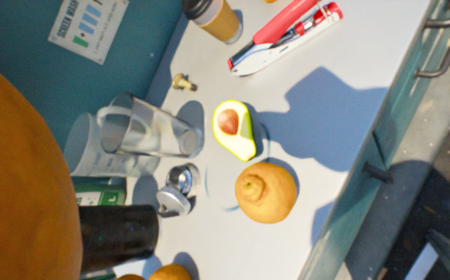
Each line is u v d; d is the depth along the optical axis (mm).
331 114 256
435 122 758
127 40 485
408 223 842
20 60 379
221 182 334
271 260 257
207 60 434
